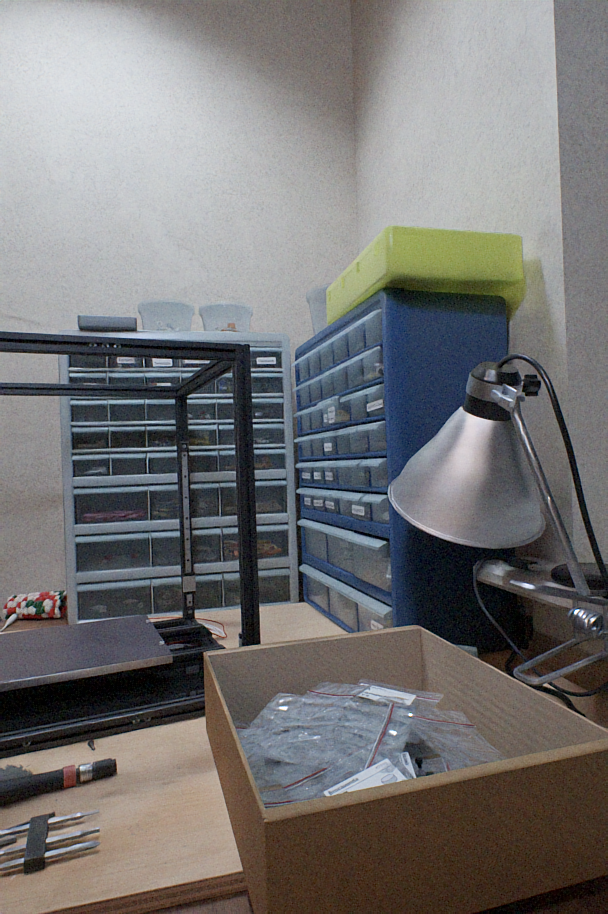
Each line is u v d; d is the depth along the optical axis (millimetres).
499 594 675
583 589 427
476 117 746
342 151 1178
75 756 468
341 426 776
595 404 606
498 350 680
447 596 654
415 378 646
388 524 656
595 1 611
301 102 1157
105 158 1063
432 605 648
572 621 436
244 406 561
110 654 591
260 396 959
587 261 605
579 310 602
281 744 403
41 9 1039
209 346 544
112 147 1066
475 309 671
